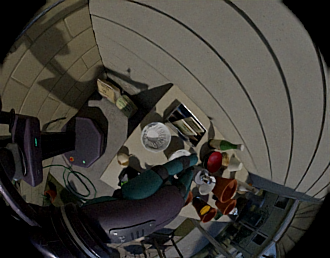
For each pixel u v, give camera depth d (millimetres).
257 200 2010
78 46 345
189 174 117
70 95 635
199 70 320
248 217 1777
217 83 318
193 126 383
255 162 522
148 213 60
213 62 256
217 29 146
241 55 168
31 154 124
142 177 84
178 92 458
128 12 186
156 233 1202
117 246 929
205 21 141
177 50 292
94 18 225
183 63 334
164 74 464
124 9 171
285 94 133
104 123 1046
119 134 1102
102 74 891
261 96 215
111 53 530
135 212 56
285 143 223
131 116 1063
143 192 71
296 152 171
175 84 485
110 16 211
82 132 750
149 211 61
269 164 408
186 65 335
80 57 445
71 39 249
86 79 708
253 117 309
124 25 257
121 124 1111
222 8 80
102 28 302
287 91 121
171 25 205
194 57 283
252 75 191
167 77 472
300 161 154
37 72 174
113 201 58
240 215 591
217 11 96
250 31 92
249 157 550
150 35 276
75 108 839
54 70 302
